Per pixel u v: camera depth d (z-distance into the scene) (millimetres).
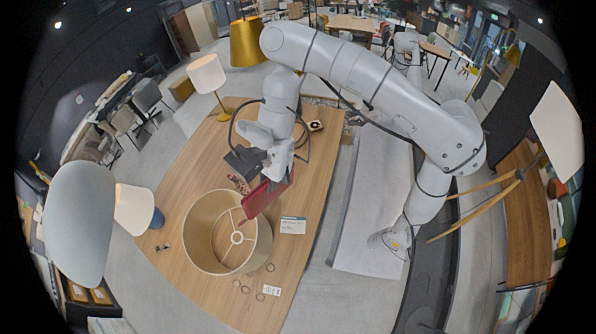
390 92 176
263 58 556
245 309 453
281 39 191
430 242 1021
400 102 174
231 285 512
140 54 3065
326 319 855
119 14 1579
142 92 1772
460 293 685
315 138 899
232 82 2799
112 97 2106
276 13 3410
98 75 1908
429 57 3315
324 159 819
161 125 2365
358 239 715
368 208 798
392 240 446
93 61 1551
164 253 574
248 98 1181
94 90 1941
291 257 576
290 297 484
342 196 1432
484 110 1459
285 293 494
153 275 1010
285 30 184
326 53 190
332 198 1431
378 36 2811
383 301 873
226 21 6261
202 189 775
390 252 653
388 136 1052
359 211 795
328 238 1237
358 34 3693
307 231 632
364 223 757
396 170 902
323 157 826
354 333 749
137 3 1916
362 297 926
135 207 459
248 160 287
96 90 2011
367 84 188
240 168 278
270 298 483
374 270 617
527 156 599
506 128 983
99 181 148
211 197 576
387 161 943
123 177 1775
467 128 132
